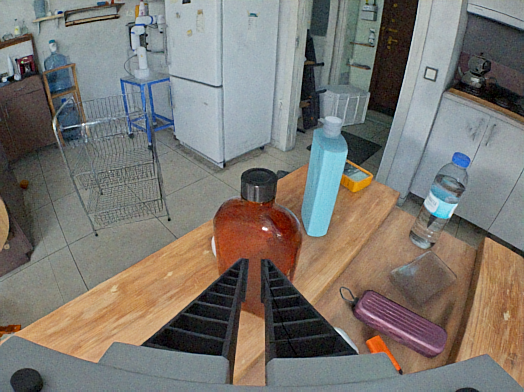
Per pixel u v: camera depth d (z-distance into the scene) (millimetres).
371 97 3739
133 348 53
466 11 1295
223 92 1837
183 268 394
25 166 2160
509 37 1299
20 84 1855
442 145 1596
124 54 2881
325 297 401
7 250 1135
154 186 1863
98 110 2968
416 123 1577
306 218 466
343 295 403
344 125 3171
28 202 1716
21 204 1473
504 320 301
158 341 67
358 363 52
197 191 1952
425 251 481
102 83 2849
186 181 2052
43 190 1857
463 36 1502
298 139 2771
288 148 2535
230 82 1832
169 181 2042
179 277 380
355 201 554
